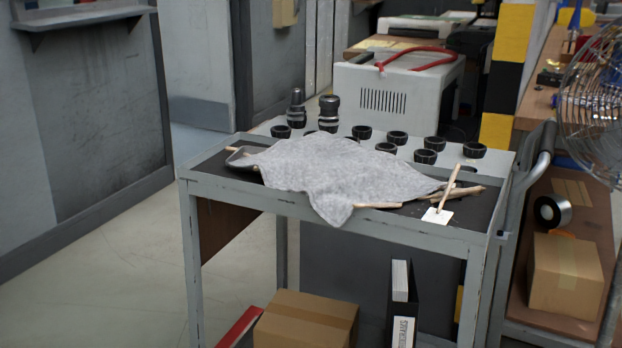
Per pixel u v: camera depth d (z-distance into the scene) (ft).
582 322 6.234
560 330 6.098
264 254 8.433
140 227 9.139
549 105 5.565
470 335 3.780
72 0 14.782
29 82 7.578
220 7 12.093
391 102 6.147
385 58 7.028
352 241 6.818
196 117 13.442
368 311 7.104
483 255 3.529
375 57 7.081
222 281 7.792
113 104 8.996
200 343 4.987
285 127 5.254
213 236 5.055
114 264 8.165
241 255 8.400
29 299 7.443
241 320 7.041
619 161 3.939
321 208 3.812
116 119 9.111
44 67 7.744
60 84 8.020
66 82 8.106
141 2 9.198
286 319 5.662
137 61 9.326
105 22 8.576
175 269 8.052
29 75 7.561
